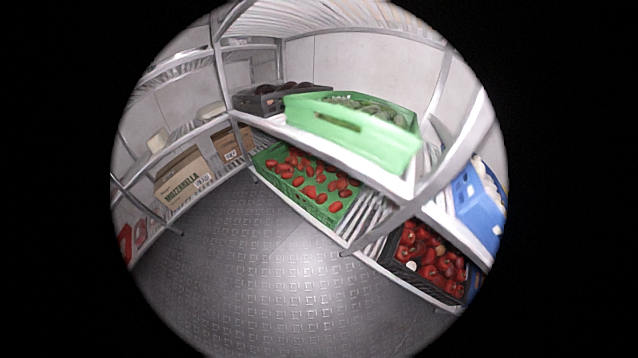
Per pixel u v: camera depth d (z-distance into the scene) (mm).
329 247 651
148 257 374
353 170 226
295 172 734
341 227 536
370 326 333
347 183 632
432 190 131
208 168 655
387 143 163
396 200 191
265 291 475
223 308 366
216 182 698
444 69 132
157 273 337
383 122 148
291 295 473
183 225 648
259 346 254
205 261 523
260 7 96
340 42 317
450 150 89
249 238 664
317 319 389
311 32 312
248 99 335
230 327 298
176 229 538
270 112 345
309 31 309
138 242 274
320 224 545
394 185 178
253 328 325
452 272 244
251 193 887
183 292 344
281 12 147
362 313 393
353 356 216
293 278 534
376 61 303
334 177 714
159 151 331
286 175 662
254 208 804
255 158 691
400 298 409
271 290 482
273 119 350
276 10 126
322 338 314
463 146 71
